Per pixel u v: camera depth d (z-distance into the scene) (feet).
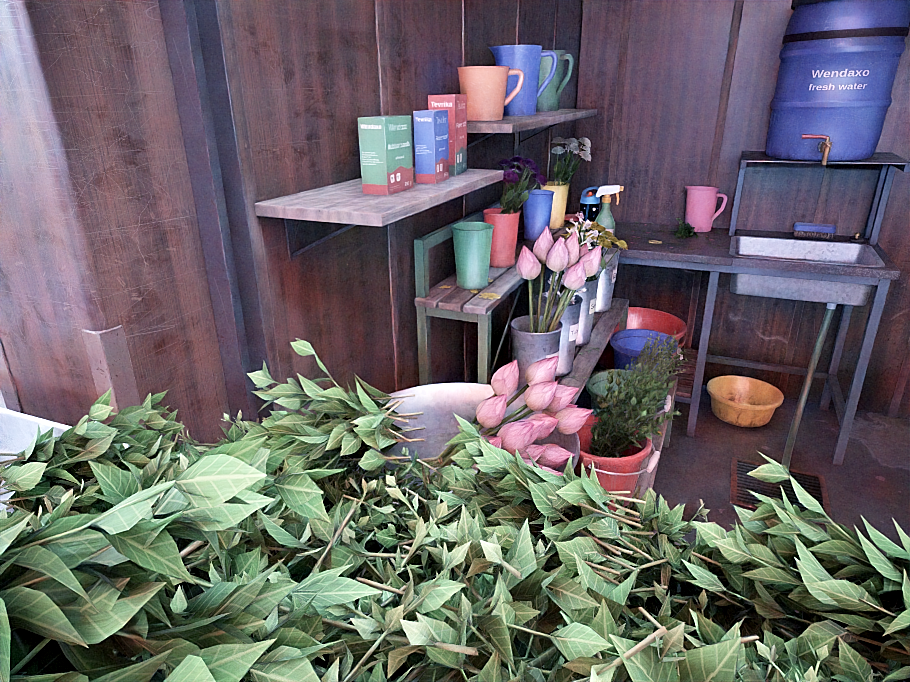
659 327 9.138
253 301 3.127
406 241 4.748
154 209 2.632
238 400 3.162
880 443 8.020
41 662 0.440
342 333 4.101
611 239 6.006
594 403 5.985
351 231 4.029
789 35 6.919
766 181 8.266
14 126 2.259
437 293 4.922
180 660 0.437
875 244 7.620
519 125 4.472
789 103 6.980
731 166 8.369
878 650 0.928
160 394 1.309
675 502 6.922
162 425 1.305
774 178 8.217
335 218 2.974
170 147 2.663
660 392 4.827
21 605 0.419
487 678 0.616
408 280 4.871
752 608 1.089
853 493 7.058
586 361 5.883
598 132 8.901
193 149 2.710
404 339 4.953
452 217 5.482
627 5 8.199
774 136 7.270
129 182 2.508
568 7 7.868
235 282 3.108
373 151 3.277
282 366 3.568
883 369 8.489
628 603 1.162
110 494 0.872
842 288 6.950
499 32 5.880
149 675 0.428
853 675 0.909
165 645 0.439
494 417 3.439
